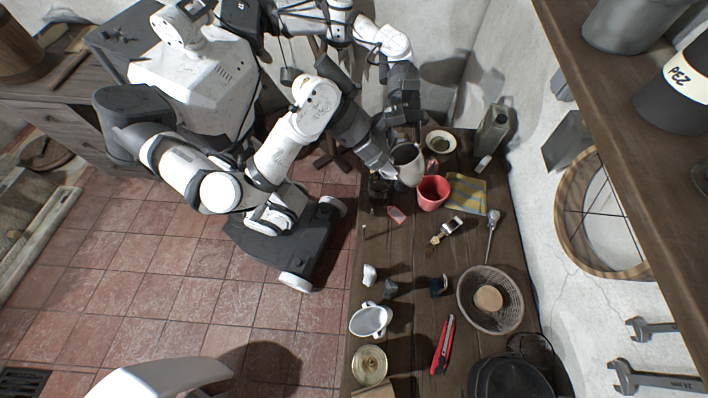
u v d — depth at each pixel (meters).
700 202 0.314
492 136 0.945
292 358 1.449
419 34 1.486
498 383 0.633
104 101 0.507
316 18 0.769
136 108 0.530
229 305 1.577
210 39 0.662
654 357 0.465
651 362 0.469
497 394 0.623
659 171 0.335
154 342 1.481
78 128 1.513
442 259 0.848
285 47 1.612
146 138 0.525
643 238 0.309
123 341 1.482
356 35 0.797
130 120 0.522
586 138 0.590
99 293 1.604
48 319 1.533
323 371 1.421
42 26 1.623
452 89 1.776
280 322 1.535
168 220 1.840
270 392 1.375
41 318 1.535
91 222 1.827
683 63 0.331
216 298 1.595
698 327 0.253
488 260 0.848
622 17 0.414
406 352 0.722
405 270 0.830
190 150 0.547
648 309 0.480
